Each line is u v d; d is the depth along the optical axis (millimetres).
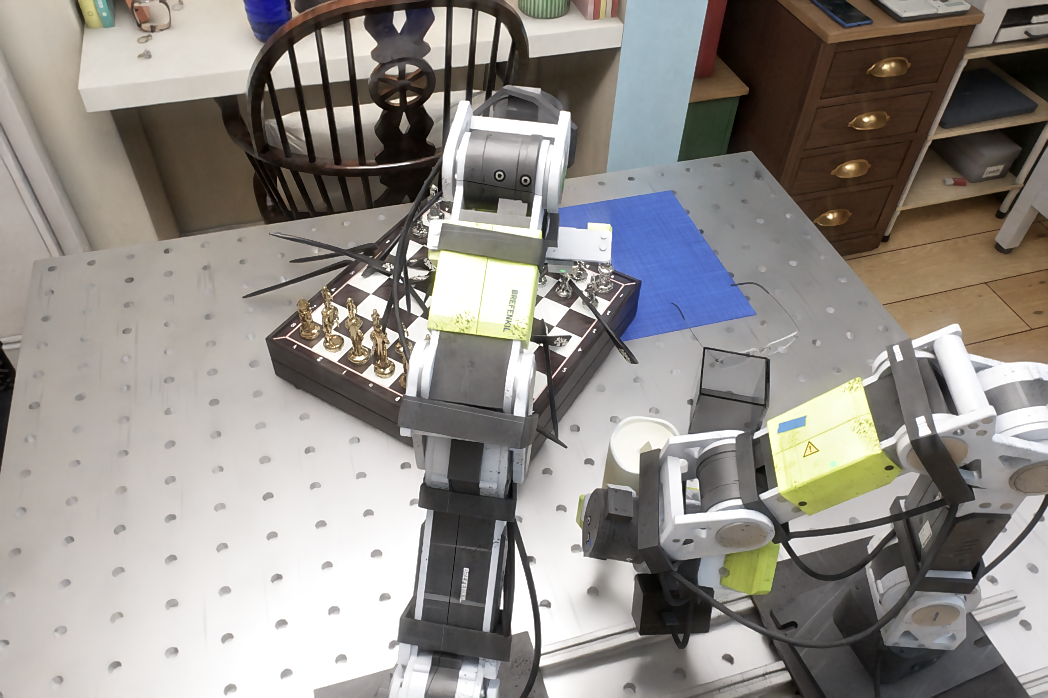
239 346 1078
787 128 2004
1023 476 537
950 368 533
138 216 1751
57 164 1619
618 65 1632
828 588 828
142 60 1419
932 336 555
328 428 991
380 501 923
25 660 790
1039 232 2471
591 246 734
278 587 849
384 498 926
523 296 543
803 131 1984
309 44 1476
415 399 528
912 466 536
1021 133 2446
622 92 1675
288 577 857
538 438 956
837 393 589
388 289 1066
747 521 596
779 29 1956
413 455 968
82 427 986
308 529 897
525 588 857
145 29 1483
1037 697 788
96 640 806
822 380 1068
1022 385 543
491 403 532
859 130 2039
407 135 1393
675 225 1278
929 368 548
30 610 825
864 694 757
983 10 1941
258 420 996
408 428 529
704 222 1288
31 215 1582
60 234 1654
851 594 765
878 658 735
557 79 1999
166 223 1956
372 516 924
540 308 1049
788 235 1272
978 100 2248
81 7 1464
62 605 829
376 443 978
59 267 1172
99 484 928
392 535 895
